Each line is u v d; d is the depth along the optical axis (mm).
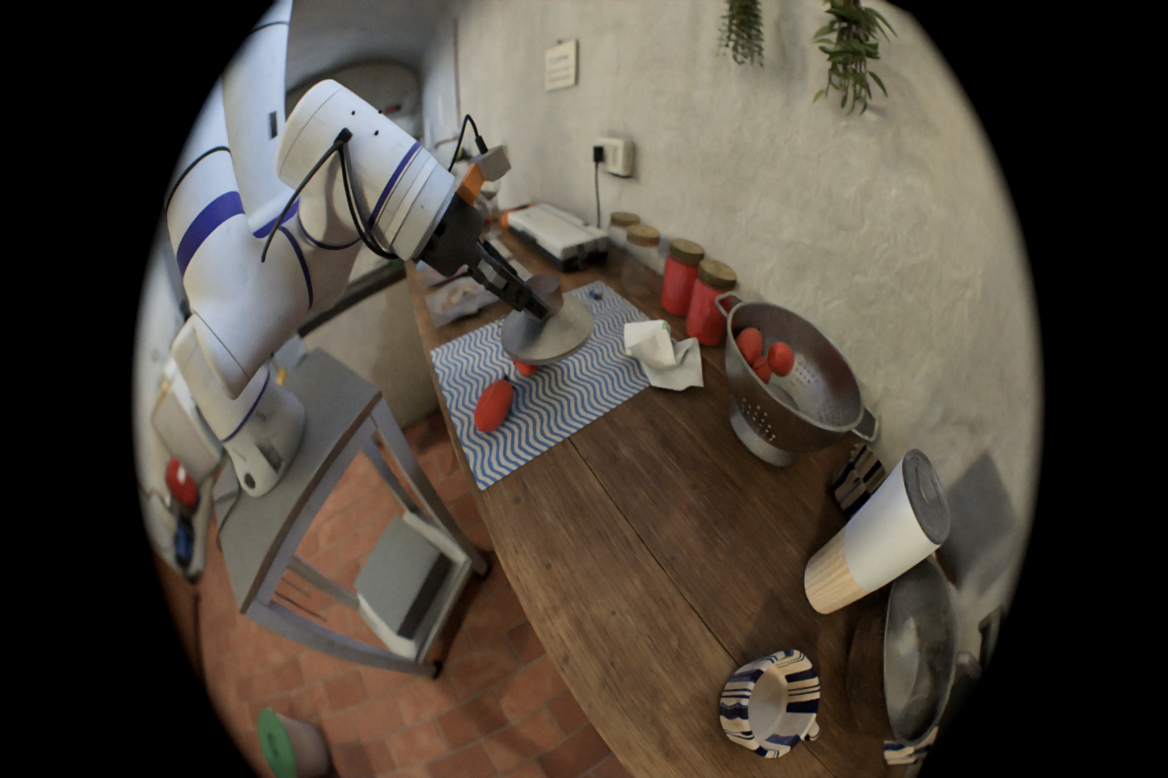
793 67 241
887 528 150
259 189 166
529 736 676
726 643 238
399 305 1132
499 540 311
